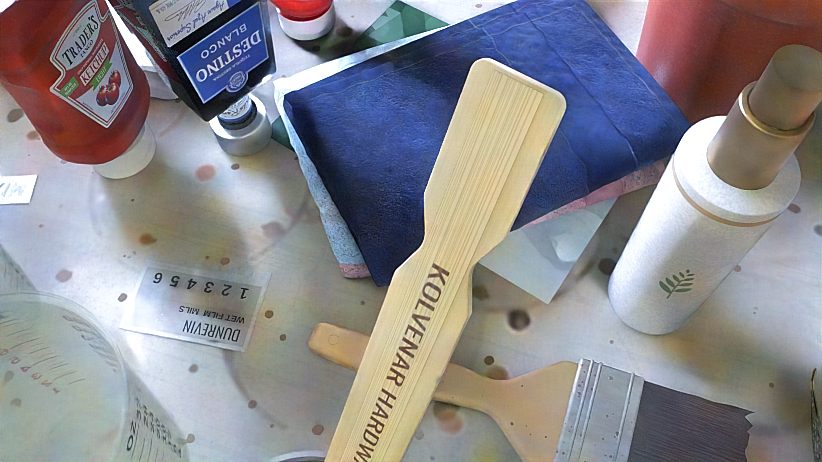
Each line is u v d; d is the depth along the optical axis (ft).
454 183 0.656
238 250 1.489
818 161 1.576
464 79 1.505
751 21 1.288
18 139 1.653
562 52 1.540
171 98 1.665
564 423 1.244
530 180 0.619
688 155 1.009
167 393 1.336
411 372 0.767
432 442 1.281
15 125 1.675
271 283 1.449
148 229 1.520
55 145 1.394
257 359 1.367
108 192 1.570
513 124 0.607
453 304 0.708
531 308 1.410
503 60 1.531
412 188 1.368
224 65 1.334
